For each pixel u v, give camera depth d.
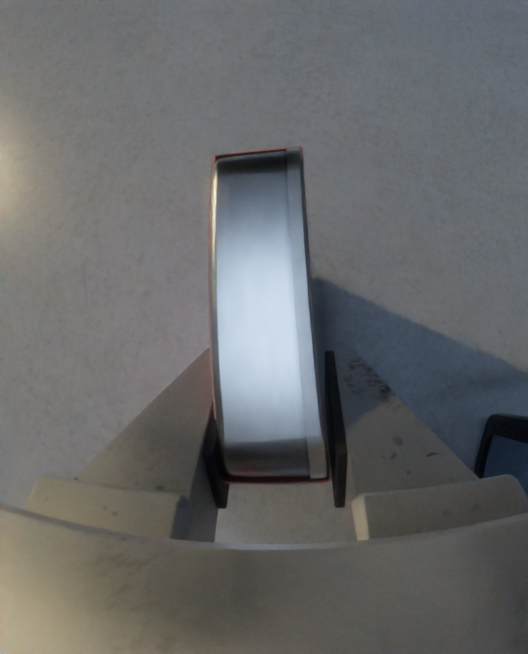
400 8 0.244
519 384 0.178
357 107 0.210
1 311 0.142
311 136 0.199
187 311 0.161
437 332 0.179
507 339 0.184
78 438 0.134
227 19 0.216
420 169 0.204
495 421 0.153
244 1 0.224
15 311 0.144
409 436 0.068
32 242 0.155
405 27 0.238
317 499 0.147
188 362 0.155
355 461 0.062
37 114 0.175
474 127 0.221
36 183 0.164
